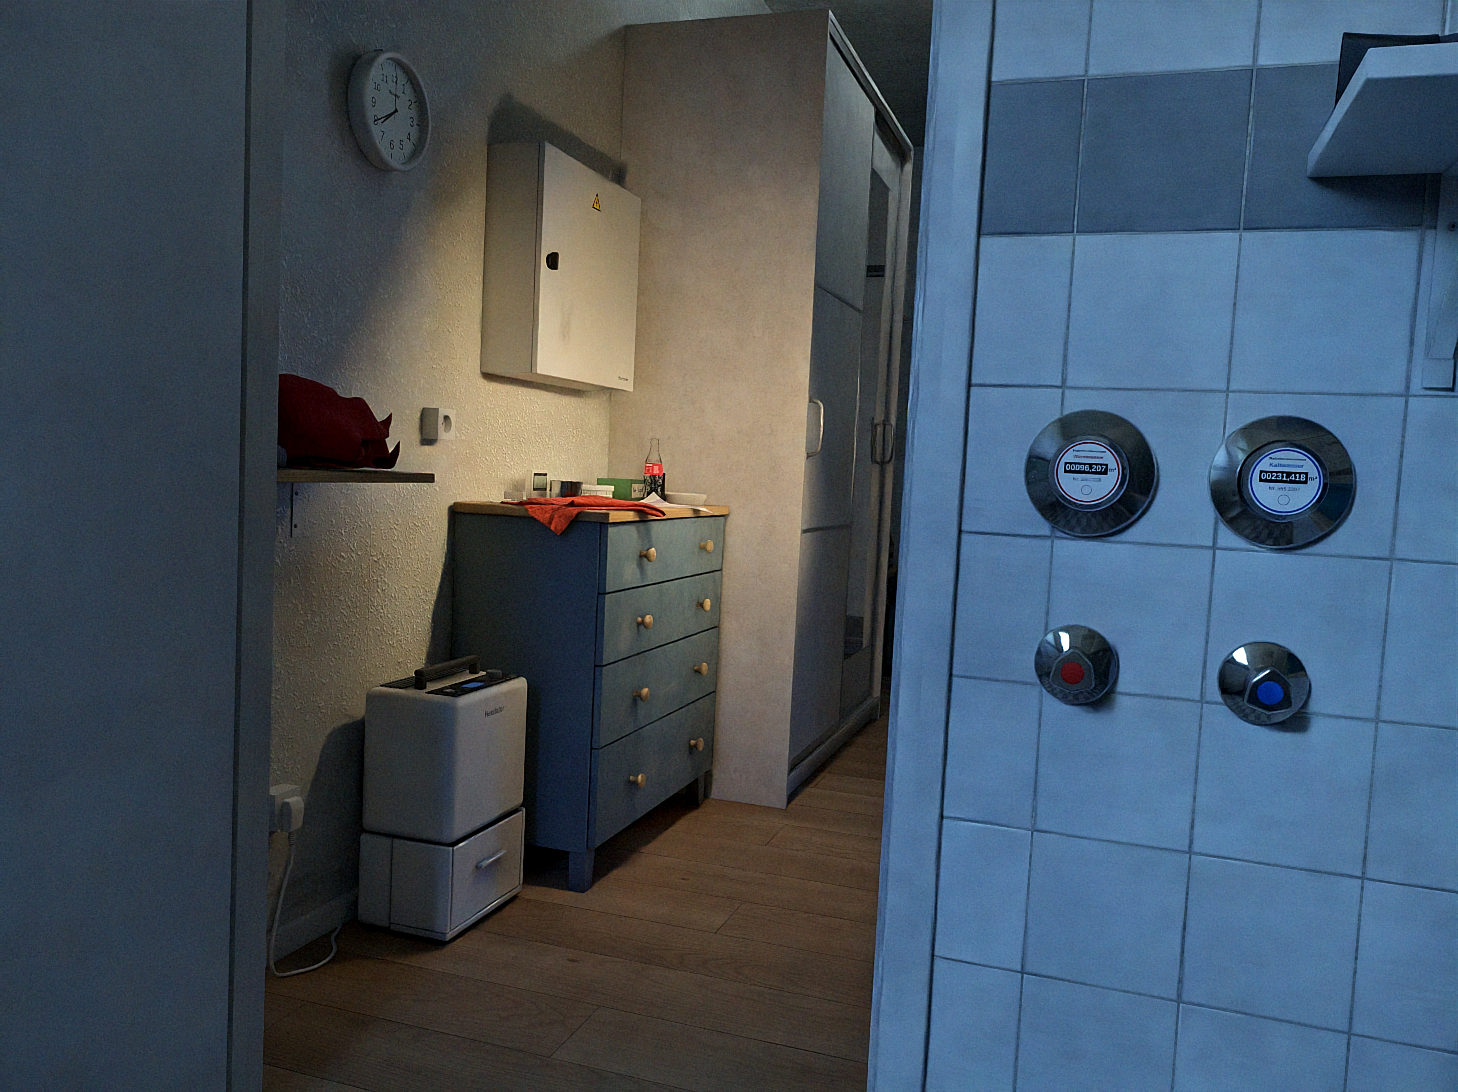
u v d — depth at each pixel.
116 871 1.327
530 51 2.804
